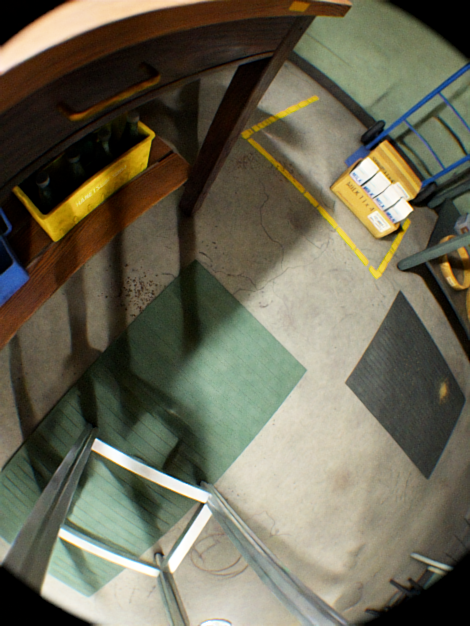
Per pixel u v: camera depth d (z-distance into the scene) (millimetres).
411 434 1251
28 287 718
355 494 1107
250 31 301
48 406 839
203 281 1066
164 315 1006
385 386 1236
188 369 998
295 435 1073
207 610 810
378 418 1198
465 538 1358
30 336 860
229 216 1147
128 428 904
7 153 205
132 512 844
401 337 1313
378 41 1026
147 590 773
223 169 1179
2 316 680
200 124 1192
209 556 883
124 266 997
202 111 1210
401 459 1214
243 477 987
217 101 1248
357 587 1020
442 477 1303
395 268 1381
